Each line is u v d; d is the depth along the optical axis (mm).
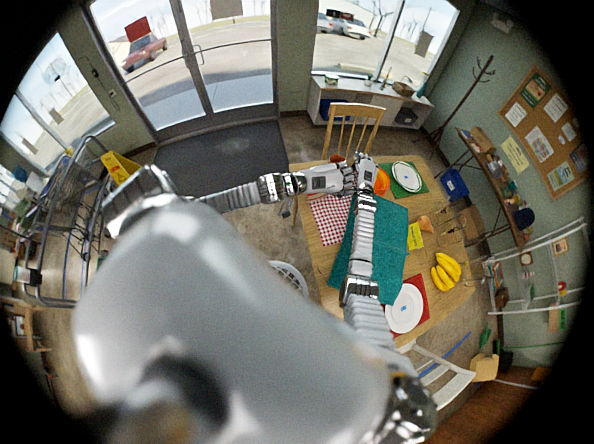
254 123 1978
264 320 59
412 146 1975
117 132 1352
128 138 1519
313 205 668
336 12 856
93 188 1551
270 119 2022
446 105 1506
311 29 1017
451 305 481
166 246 64
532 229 545
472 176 1433
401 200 696
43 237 371
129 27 476
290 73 1474
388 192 711
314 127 1946
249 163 1686
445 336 953
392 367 124
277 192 381
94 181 1480
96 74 605
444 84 1371
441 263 509
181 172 1635
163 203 129
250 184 393
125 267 54
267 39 1076
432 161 1887
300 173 420
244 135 1873
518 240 593
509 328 634
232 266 74
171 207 96
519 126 550
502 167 825
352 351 66
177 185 1563
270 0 731
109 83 796
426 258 580
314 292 1202
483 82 710
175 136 1905
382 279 546
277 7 779
